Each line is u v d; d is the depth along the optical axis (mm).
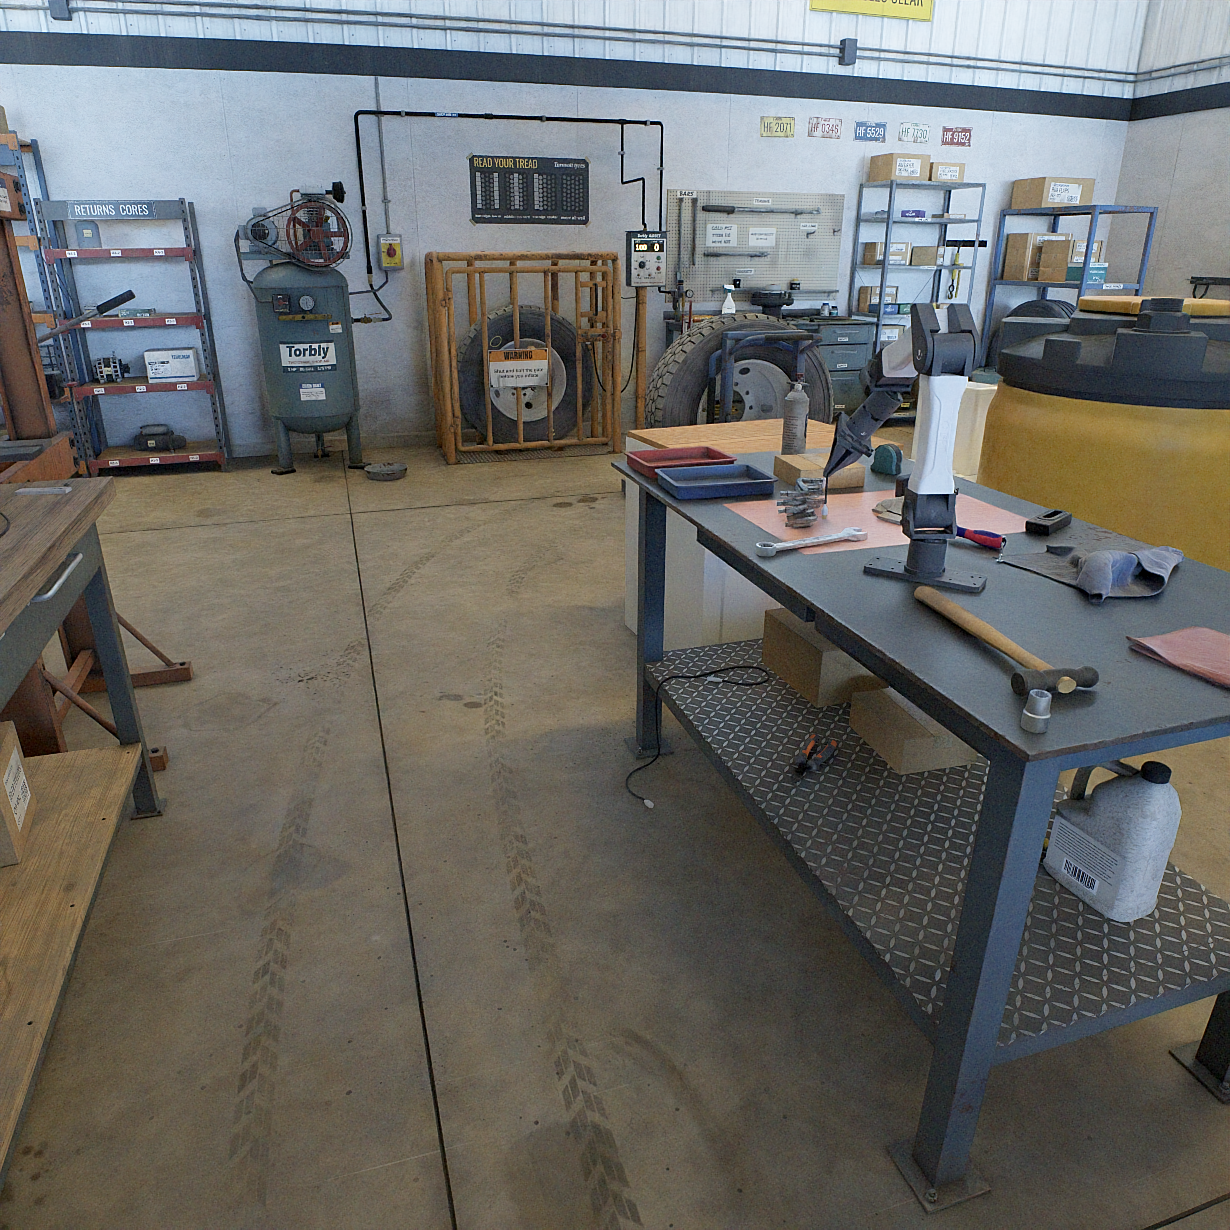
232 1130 1493
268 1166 1433
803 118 6915
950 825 1806
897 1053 1642
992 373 7590
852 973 1829
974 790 1924
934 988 1401
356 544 4563
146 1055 1635
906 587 1500
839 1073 1602
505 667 3199
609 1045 1663
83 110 5548
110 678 2192
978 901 1206
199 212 5946
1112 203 8011
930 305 1446
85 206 5324
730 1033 1688
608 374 6399
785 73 6729
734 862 2170
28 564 1498
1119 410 2618
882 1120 1512
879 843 1752
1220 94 6903
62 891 1731
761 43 6618
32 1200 1371
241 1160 1442
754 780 1965
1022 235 7550
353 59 5870
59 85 5463
